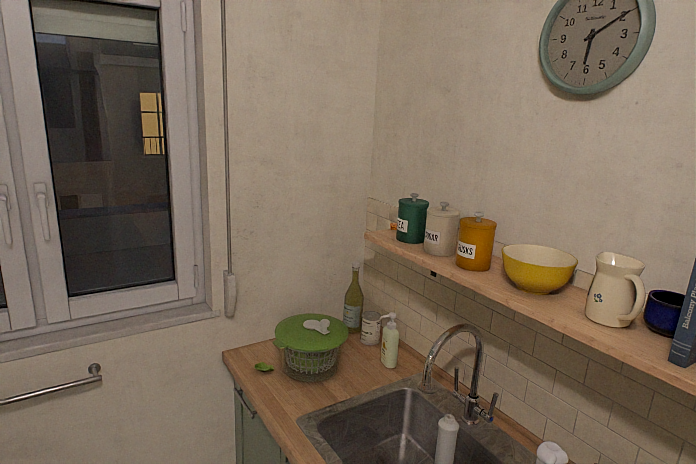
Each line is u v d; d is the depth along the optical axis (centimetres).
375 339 176.8
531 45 118.0
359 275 194.4
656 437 102.1
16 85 120.6
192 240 156.9
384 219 177.8
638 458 105.9
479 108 134.2
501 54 125.8
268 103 153.4
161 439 164.1
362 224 188.2
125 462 159.0
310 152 166.7
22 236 130.1
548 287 103.7
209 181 149.4
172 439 166.5
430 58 148.6
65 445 146.4
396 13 160.0
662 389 99.9
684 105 91.4
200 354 163.8
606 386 110.5
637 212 101.0
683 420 97.1
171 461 168.7
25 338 138.4
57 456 145.9
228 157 147.2
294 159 163.9
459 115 141.0
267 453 152.8
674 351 80.2
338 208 179.7
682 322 78.7
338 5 157.8
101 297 145.8
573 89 105.8
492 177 133.1
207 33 137.5
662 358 82.2
